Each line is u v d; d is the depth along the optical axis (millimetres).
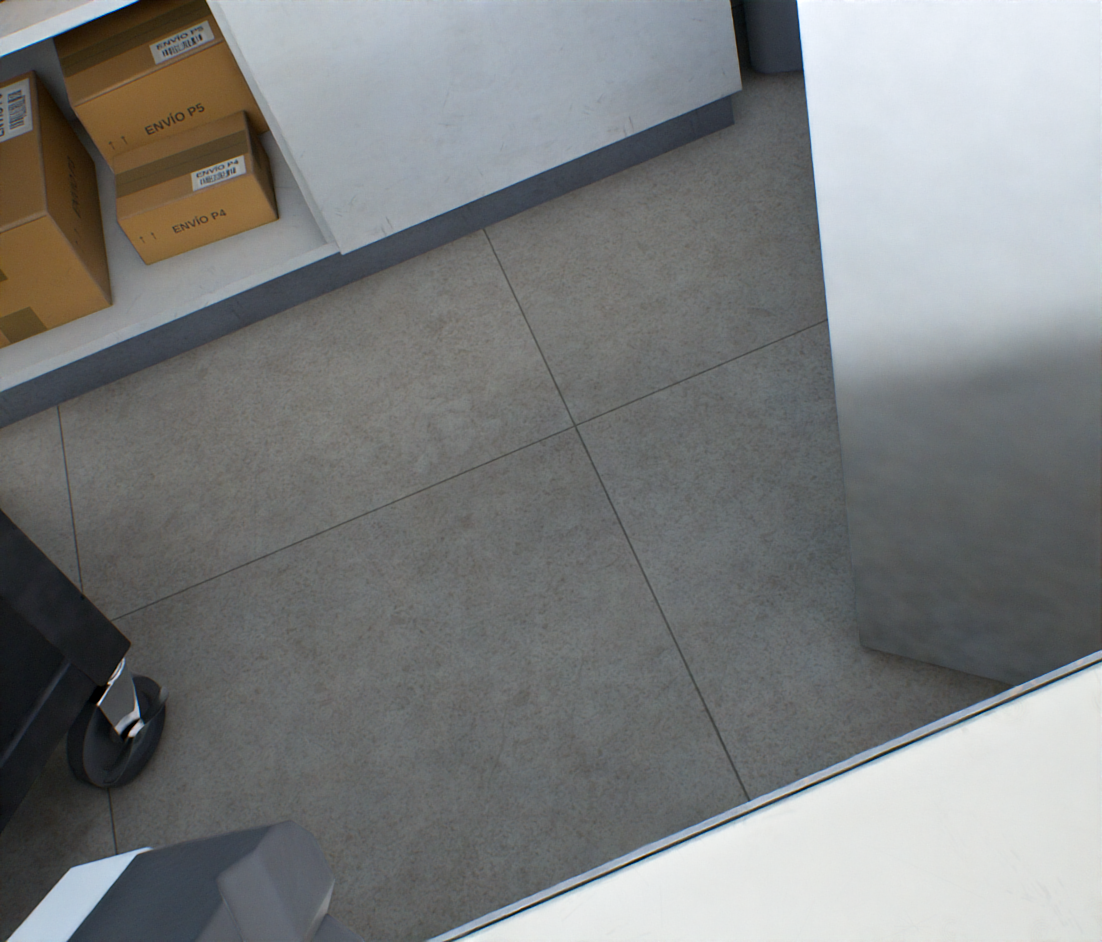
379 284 1752
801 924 429
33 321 1657
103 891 78
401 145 1564
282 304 1752
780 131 1754
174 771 1395
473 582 1450
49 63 1859
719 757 1274
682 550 1416
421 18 1454
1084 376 877
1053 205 773
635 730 1309
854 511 1115
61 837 1379
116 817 1379
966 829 435
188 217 1664
